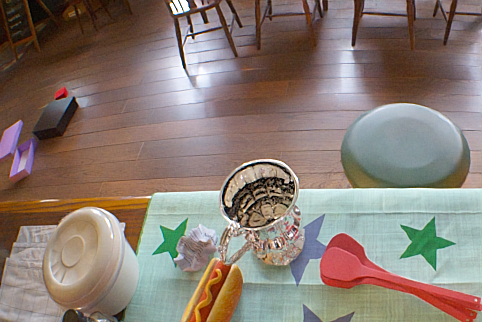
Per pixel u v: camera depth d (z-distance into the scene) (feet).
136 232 1.772
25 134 7.150
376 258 1.681
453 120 6.610
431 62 7.437
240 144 6.448
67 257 1.318
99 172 6.303
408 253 1.688
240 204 1.500
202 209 1.821
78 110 7.331
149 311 1.560
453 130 3.226
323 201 1.826
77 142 6.776
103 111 7.199
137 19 9.297
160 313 1.557
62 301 1.230
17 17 8.226
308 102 6.897
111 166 6.358
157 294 1.603
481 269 1.641
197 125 6.738
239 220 1.414
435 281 1.620
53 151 6.712
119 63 8.122
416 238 1.724
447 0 8.820
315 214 1.797
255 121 6.707
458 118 6.635
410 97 6.908
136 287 1.571
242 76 7.381
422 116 3.298
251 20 8.521
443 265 1.657
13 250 1.696
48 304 1.538
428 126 3.235
